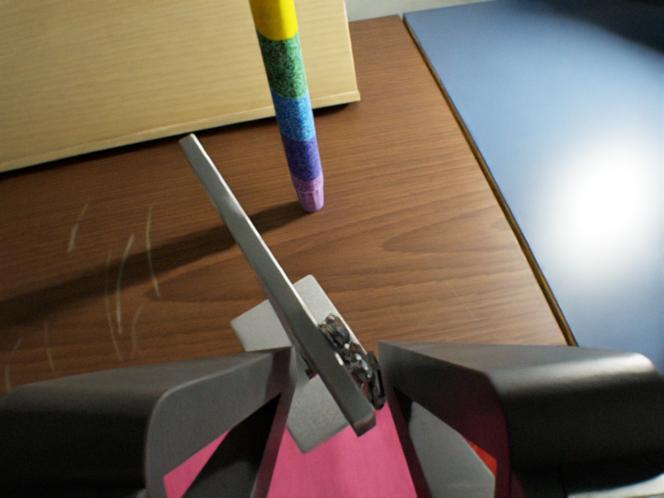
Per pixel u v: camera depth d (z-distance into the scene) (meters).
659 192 0.332
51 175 0.417
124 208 0.379
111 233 0.363
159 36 0.392
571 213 0.328
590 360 0.052
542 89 0.419
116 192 0.392
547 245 0.314
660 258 0.298
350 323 0.294
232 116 0.412
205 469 0.088
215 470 0.087
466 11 0.520
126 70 0.400
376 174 0.372
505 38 0.478
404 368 0.093
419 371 0.081
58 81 0.398
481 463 0.085
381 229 0.337
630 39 0.459
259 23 0.237
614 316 0.277
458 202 0.345
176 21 0.388
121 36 0.389
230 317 0.305
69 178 0.411
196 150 0.136
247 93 0.418
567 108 0.399
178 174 0.397
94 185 0.401
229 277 0.325
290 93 0.269
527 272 0.303
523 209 0.335
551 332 0.276
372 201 0.355
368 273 0.315
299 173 0.320
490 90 0.425
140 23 0.386
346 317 0.297
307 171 0.318
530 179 0.352
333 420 0.171
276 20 0.234
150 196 0.384
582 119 0.389
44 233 0.372
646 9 0.495
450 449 0.089
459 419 0.061
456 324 0.286
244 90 0.417
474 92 0.425
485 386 0.052
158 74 0.404
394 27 0.512
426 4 0.550
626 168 0.350
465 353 0.073
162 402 0.051
